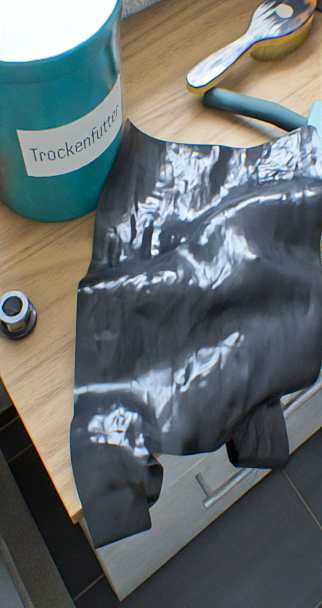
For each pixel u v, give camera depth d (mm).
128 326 586
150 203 682
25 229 665
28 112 541
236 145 725
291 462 1372
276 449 668
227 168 706
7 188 641
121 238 658
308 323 619
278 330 610
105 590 1246
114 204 668
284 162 690
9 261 647
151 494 565
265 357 600
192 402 575
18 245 656
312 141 688
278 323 613
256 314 612
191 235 642
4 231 664
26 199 641
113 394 575
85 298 573
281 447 670
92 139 597
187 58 789
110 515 546
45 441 561
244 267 597
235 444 667
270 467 684
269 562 1277
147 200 684
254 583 1258
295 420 1017
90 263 637
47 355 600
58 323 615
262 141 729
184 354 598
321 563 1278
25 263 646
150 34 808
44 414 573
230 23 821
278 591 1252
